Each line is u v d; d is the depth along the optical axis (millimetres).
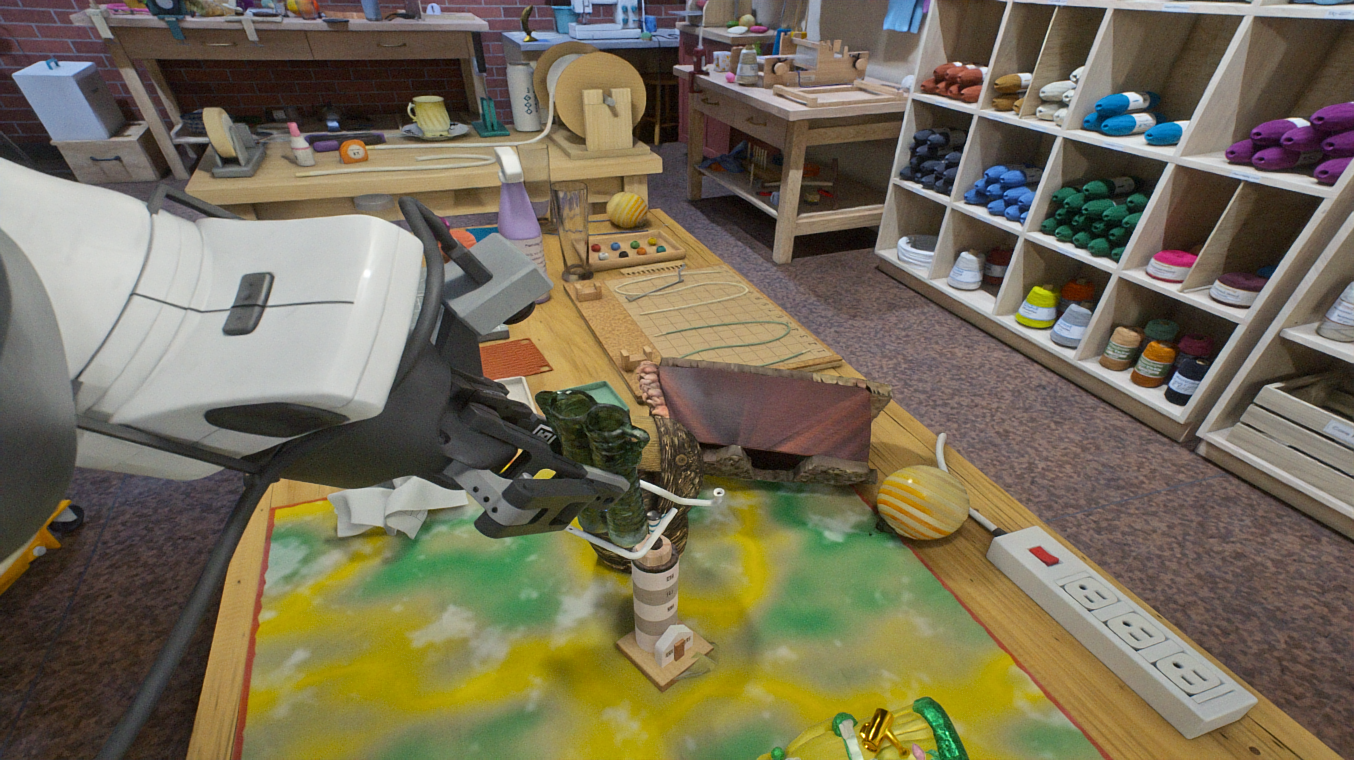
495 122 1742
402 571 676
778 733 542
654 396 746
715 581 663
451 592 654
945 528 675
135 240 186
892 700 566
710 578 667
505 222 1100
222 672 588
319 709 559
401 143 1661
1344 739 1279
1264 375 1789
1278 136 1625
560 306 1180
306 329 179
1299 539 1683
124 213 190
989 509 759
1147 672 562
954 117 2705
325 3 4216
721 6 3954
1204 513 1750
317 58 3869
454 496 739
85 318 174
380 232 193
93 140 3791
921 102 2615
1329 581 1577
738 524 732
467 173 1468
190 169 4178
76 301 173
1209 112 1727
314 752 531
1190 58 2003
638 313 1128
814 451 728
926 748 467
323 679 580
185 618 188
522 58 4204
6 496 117
